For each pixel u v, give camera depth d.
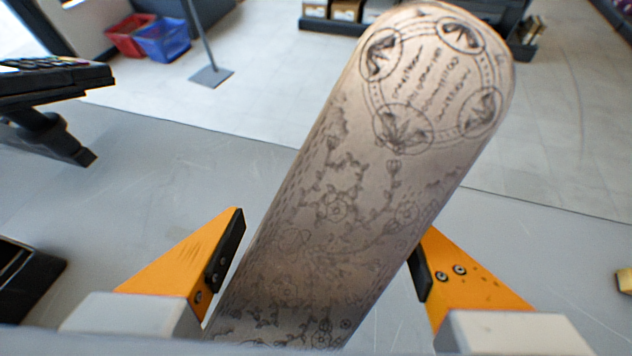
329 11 2.528
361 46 0.063
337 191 0.071
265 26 2.676
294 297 0.078
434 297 0.068
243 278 0.078
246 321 0.081
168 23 2.334
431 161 0.067
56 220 0.321
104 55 2.267
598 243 0.297
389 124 0.066
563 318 0.055
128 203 0.335
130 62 2.278
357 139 0.068
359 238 0.073
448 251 0.076
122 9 2.320
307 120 1.785
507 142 1.645
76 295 0.267
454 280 0.067
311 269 0.076
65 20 1.928
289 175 0.071
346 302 0.077
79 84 0.284
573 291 0.266
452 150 0.066
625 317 0.250
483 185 1.445
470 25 0.060
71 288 0.272
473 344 0.051
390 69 0.064
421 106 0.065
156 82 2.083
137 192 0.346
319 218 0.073
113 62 2.284
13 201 0.338
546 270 0.279
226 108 1.872
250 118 1.803
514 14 2.087
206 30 2.623
